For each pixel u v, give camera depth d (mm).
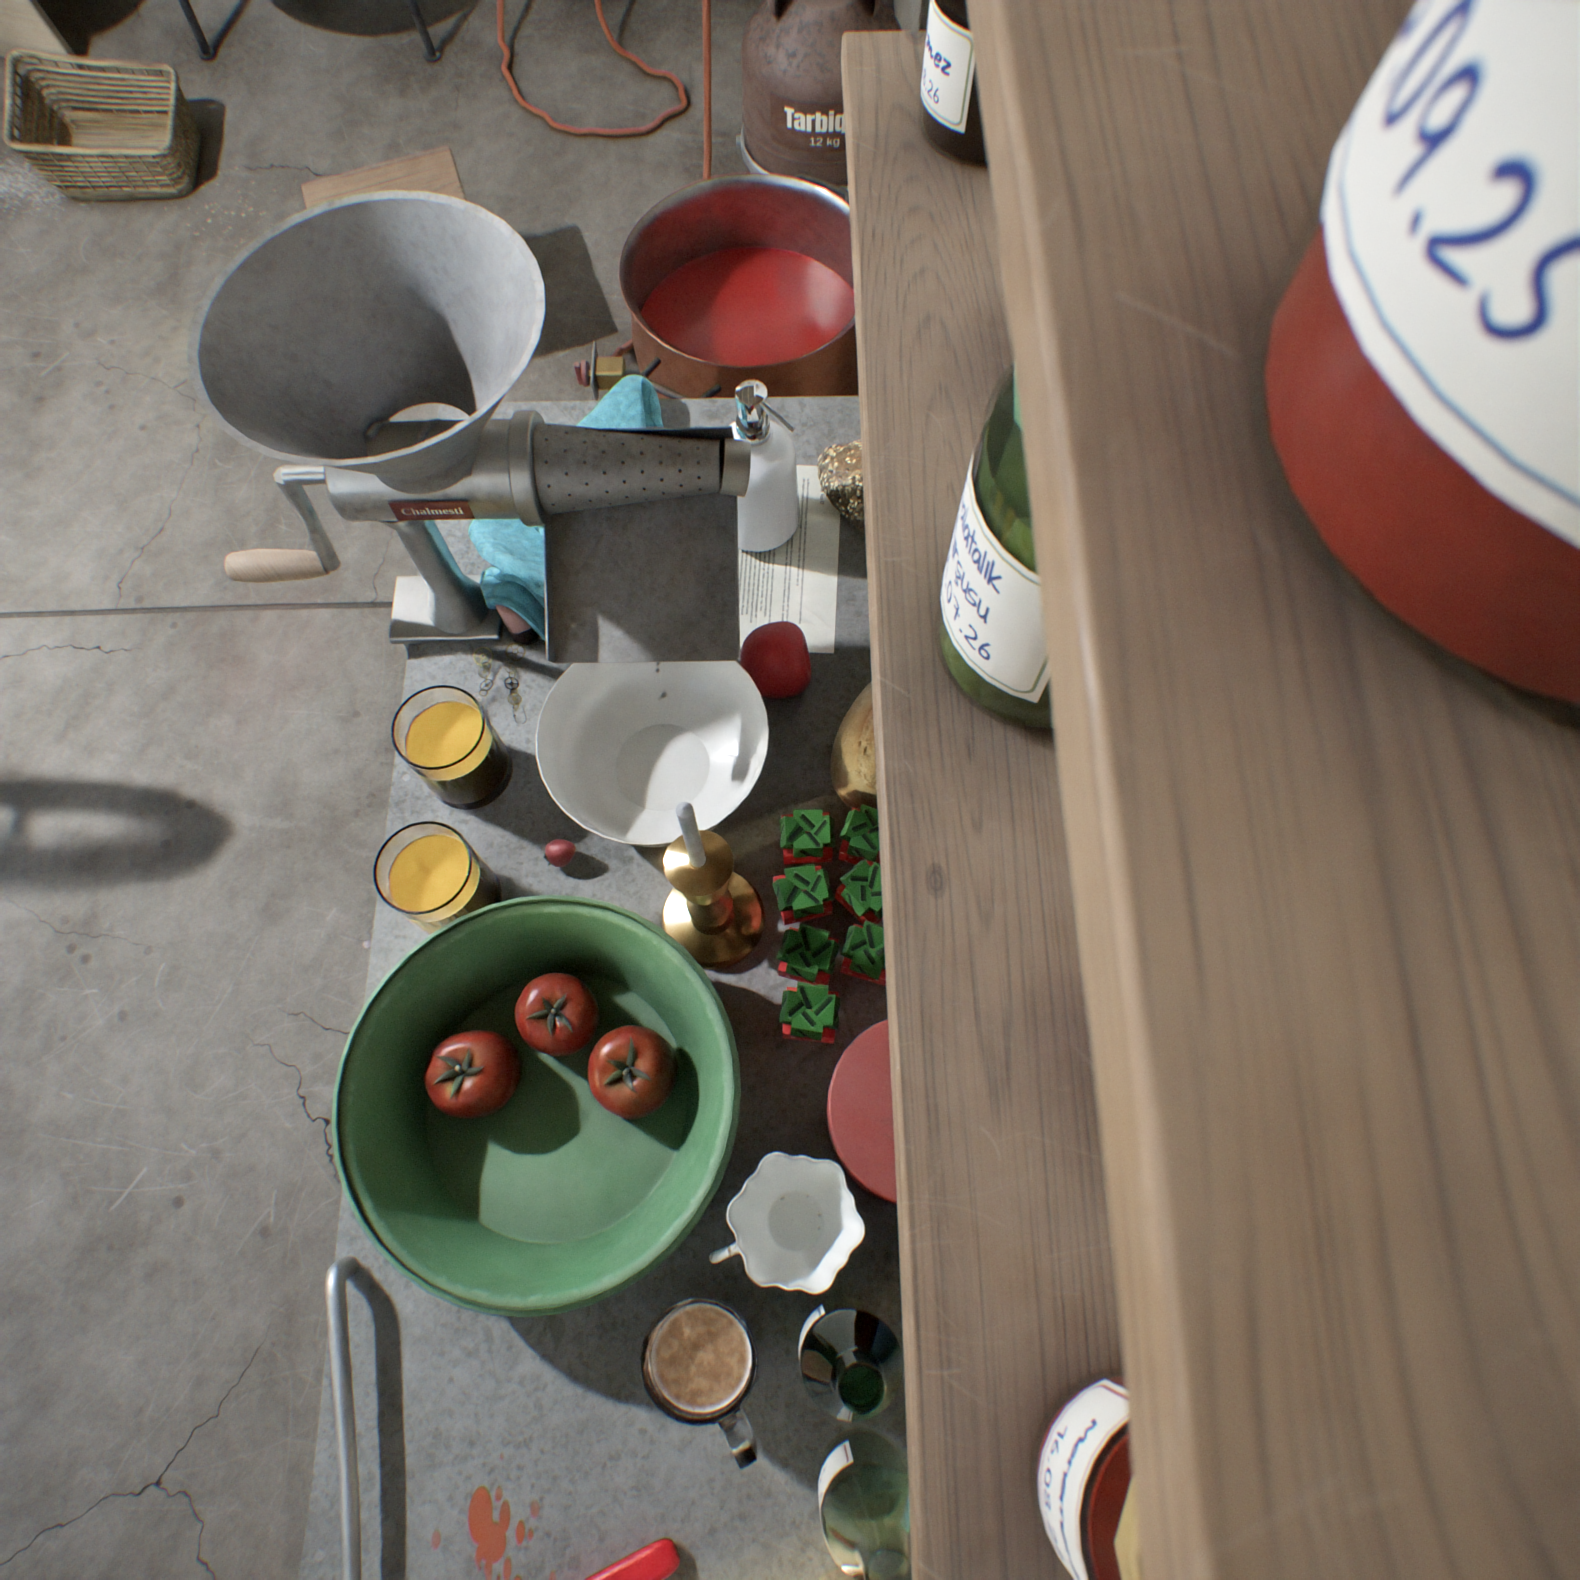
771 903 929
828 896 871
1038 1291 419
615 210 2307
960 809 490
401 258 760
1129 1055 140
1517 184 107
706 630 871
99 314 2236
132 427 2128
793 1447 783
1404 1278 127
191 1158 1631
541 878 941
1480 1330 125
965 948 467
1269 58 202
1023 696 468
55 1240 1591
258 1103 1659
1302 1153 133
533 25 2535
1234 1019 139
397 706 1896
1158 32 205
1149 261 184
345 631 1951
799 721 990
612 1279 752
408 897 863
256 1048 1689
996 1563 386
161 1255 1582
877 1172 765
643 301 1679
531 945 876
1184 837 147
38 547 2031
